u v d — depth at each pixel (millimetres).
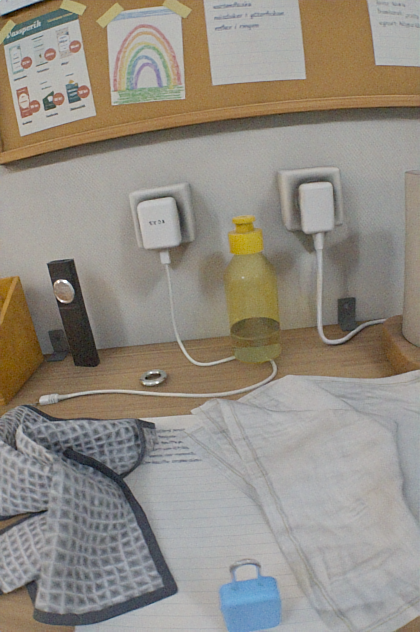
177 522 269
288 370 441
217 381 441
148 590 217
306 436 323
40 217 496
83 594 209
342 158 454
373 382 391
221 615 199
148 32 397
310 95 418
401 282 510
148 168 469
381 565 209
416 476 269
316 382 409
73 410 422
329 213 414
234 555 238
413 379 363
